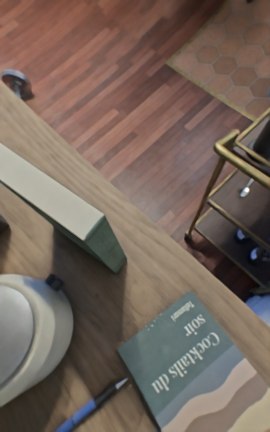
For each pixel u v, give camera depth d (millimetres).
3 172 264
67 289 428
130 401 369
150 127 1631
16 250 460
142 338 373
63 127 1687
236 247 1166
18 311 315
